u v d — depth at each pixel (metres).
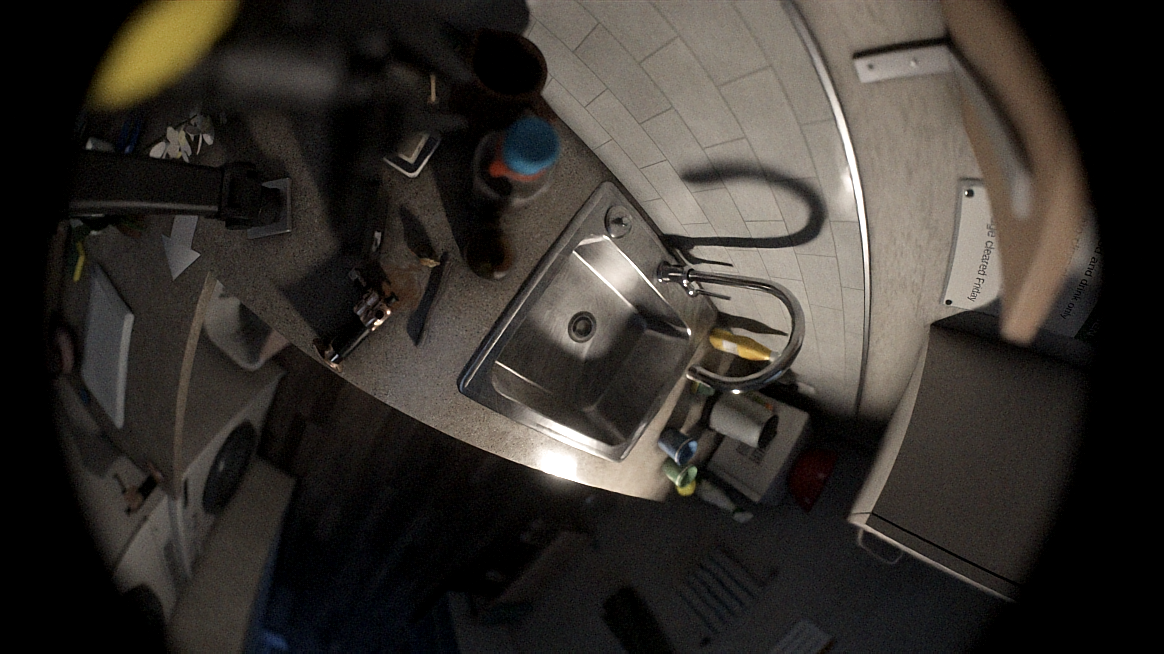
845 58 0.119
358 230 0.104
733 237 0.468
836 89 0.151
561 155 0.485
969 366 0.149
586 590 1.262
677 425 0.790
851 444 0.821
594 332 0.791
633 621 0.874
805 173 0.258
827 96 0.162
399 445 1.268
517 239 0.481
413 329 0.429
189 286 0.208
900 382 0.370
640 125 0.378
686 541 1.127
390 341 0.413
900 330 0.297
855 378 0.499
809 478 0.706
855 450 0.792
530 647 1.121
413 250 0.399
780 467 0.715
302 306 0.333
